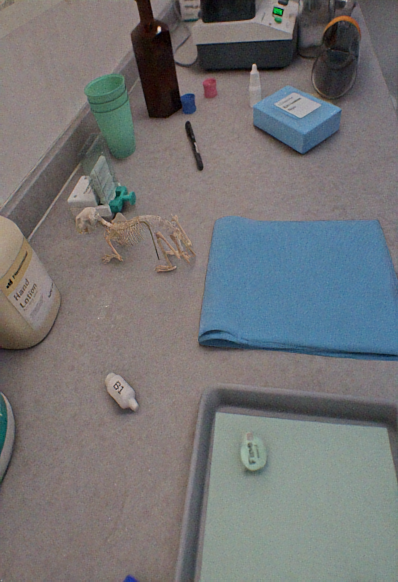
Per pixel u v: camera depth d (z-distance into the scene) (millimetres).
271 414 288
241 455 258
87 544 250
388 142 510
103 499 267
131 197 476
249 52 716
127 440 293
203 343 338
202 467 264
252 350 330
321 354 316
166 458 280
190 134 587
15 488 281
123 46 769
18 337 351
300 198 459
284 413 287
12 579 243
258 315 347
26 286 337
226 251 397
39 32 512
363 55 717
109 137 557
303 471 257
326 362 311
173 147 589
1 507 274
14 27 463
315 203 448
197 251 424
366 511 235
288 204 454
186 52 880
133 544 246
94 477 278
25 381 343
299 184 477
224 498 253
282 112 538
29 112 500
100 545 248
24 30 483
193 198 491
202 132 607
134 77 790
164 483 268
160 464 277
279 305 352
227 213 461
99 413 312
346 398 271
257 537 235
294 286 365
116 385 307
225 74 755
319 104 537
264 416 288
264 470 261
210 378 318
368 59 701
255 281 376
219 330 331
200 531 244
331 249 389
